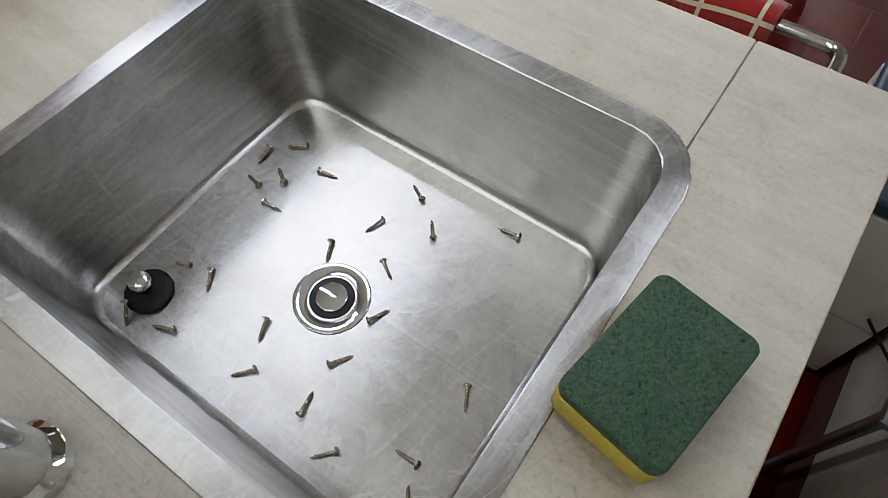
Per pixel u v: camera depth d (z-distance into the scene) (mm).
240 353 516
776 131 424
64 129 458
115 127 492
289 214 585
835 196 397
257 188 598
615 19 484
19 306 369
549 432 326
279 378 505
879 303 1008
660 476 314
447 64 499
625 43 471
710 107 437
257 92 604
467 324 525
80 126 467
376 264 556
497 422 482
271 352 516
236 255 564
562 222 557
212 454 323
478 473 315
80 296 526
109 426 333
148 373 444
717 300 362
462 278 547
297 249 566
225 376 506
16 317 365
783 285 366
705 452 319
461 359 509
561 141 483
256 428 485
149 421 332
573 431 326
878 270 959
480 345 515
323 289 541
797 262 373
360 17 522
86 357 352
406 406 491
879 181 402
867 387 1030
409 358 511
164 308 539
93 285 545
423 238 568
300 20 574
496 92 487
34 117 445
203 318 533
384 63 548
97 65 470
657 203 395
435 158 607
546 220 569
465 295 538
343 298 536
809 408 1219
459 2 499
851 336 1105
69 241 507
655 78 452
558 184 522
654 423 295
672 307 325
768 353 345
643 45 469
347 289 543
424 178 603
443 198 590
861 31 1744
